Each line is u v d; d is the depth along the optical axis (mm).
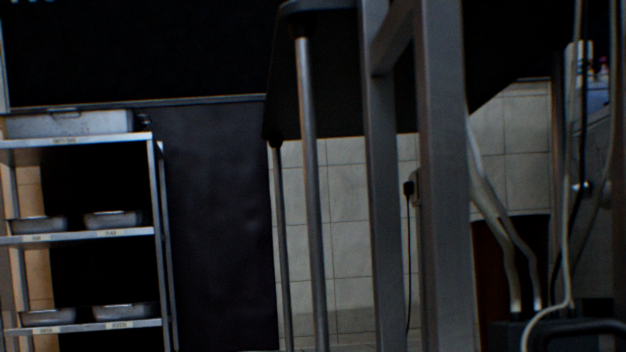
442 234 671
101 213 2396
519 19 1116
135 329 2945
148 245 2912
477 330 3032
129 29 2813
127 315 2488
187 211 2907
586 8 911
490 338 1111
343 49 1199
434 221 669
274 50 1181
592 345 1042
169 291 2785
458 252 673
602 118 2572
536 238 1771
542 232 1780
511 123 2953
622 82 952
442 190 667
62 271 2902
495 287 1810
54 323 2478
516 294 1066
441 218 669
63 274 2903
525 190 2984
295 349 2982
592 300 3046
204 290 2940
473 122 2944
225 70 2848
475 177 2967
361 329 3004
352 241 2966
